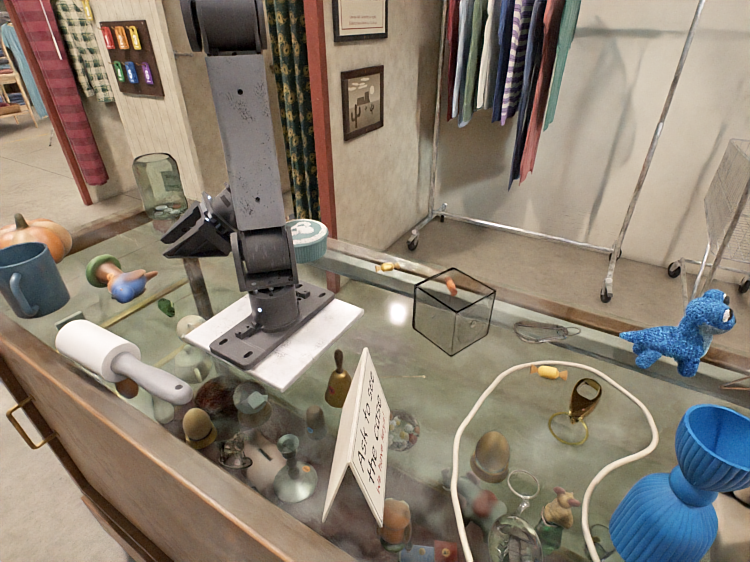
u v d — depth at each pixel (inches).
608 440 59.94
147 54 87.40
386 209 103.64
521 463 57.11
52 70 113.08
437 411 64.92
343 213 87.04
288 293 21.58
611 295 85.42
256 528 14.71
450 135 113.54
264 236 20.37
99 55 124.91
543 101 87.37
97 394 20.07
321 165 77.27
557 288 93.53
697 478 10.70
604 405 65.36
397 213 109.81
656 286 93.74
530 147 88.60
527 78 80.83
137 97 97.11
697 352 19.11
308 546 14.19
